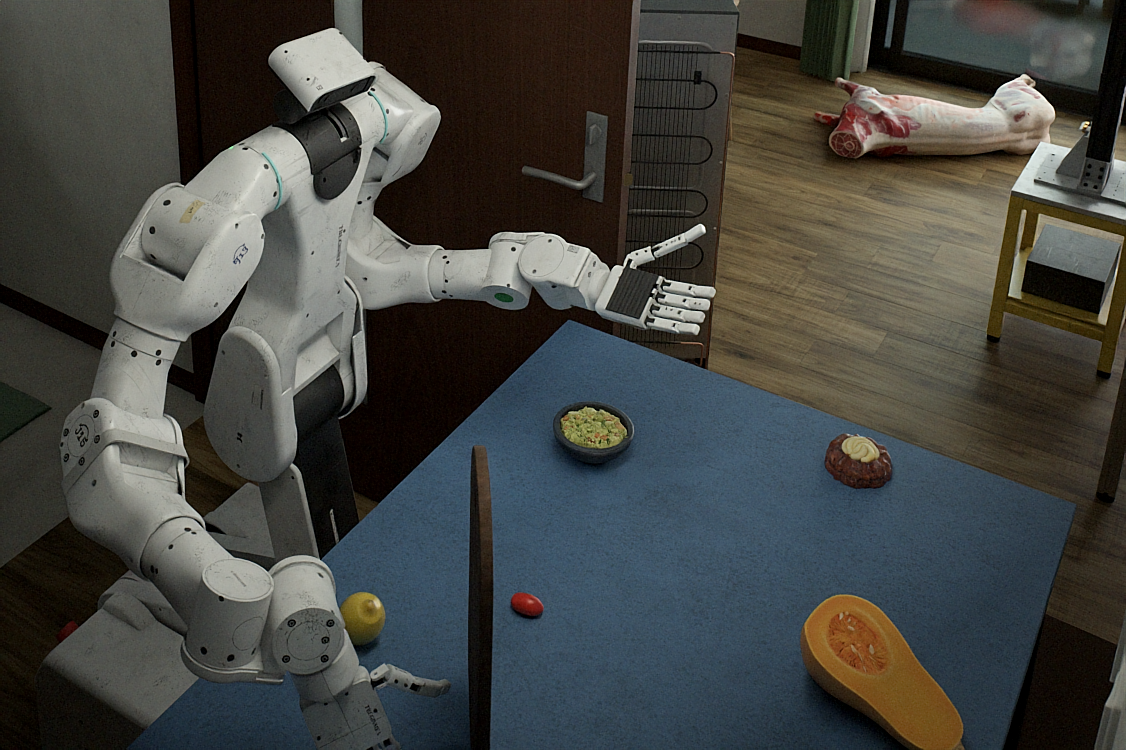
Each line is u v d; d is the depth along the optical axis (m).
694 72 2.905
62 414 3.322
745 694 1.644
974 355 3.595
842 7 5.237
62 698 2.148
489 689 1.399
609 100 2.360
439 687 1.481
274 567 1.438
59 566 2.836
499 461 2.052
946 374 3.512
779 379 3.485
